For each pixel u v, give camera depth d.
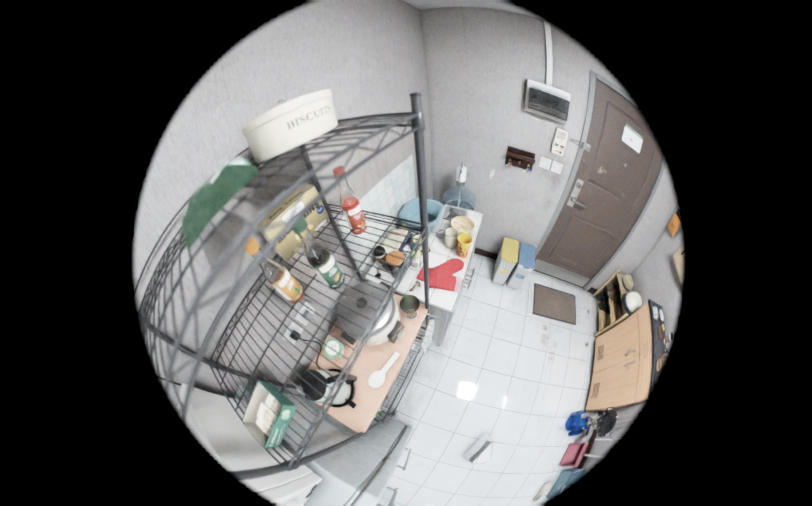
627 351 0.625
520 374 1.249
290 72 0.270
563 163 0.933
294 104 0.172
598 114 0.483
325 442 0.384
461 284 0.949
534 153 1.014
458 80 0.853
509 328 1.526
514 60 0.556
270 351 0.536
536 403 1.046
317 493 0.167
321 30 0.221
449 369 1.386
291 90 0.315
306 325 0.713
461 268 1.003
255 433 0.164
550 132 0.830
